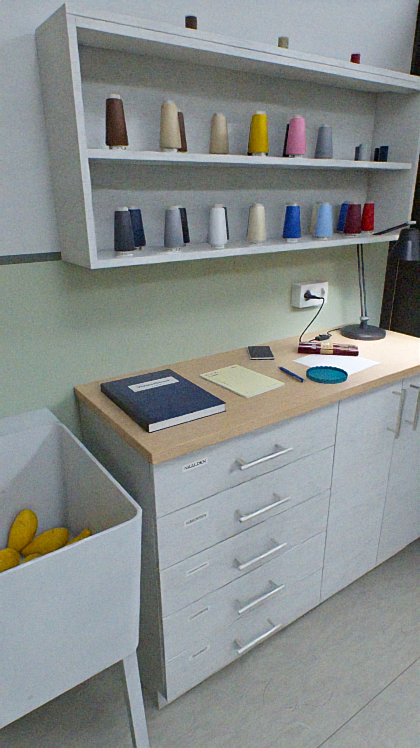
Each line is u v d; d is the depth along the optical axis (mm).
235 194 1478
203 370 1481
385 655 1567
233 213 1494
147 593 1257
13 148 1109
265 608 1462
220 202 1455
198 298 1526
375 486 1627
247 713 1395
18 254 1182
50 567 793
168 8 1214
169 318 1486
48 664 867
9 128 1092
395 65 1719
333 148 1651
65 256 1216
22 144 1117
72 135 1017
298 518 1422
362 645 1602
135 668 1034
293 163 1352
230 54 1135
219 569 1281
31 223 1178
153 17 1200
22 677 842
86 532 1153
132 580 918
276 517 1358
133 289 1387
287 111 1498
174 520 1132
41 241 1204
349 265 1892
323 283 1771
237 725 1364
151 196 1323
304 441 1329
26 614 799
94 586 865
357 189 1776
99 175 1226
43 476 1257
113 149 1081
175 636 1258
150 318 1448
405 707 1409
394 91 1564
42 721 1378
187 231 1336
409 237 1498
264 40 1394
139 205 1311
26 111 1102
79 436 1427
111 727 1361
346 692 1452
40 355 1287
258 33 1376
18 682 841
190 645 1305
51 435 1242
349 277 1913
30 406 1313
